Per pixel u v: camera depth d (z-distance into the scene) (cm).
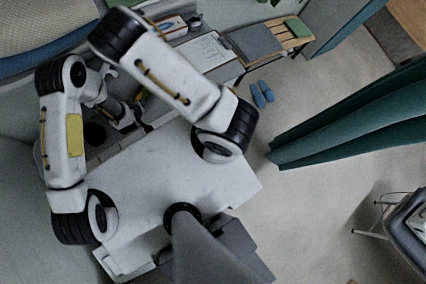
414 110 51.7
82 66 34.3
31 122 112.3
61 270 91.3
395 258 208.4
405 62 270.8
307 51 222.4
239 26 171.2
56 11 43.7
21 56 47.1
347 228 203.8
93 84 40.8
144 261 47.5
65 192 31.7
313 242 194.3
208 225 48.9
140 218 49.4
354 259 199.0
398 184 229.7
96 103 46.3
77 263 108.5
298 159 145.6
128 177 50.6
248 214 189.2
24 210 91.0
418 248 145.1
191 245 18.1
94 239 34.1
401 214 150.3
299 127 131.4
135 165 51.4
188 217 36.8
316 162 125.4
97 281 115.6
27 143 125.9
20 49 44.5
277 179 199.1
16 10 41.8
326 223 200.2
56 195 31.3
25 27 42.3
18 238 79.8
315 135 105.7
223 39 113.5
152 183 51.3
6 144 103.9
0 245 73.0
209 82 36.0
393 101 53.5
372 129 71.4
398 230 145.4
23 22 41.9
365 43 268.8
